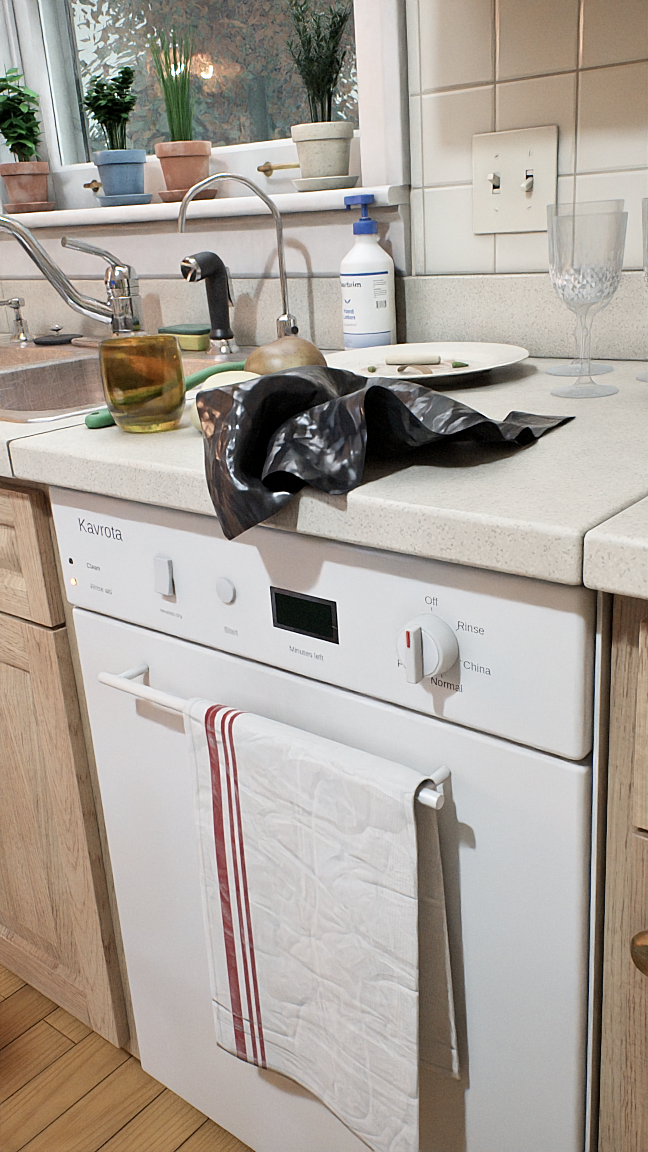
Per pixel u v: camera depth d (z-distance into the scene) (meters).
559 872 0.742
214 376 0.960
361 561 0.768
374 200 1.323
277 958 0.930
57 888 1.278
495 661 0.715
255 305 1.552
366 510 0.712
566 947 0.760
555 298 1.235
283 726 0.844
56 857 1.258
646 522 0.615
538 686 0.697
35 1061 1.446
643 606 0.651
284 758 0.829
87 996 1.303
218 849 0.926
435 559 0.725
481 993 0.834
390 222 1.355
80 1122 1.344
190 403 1.124
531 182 1.217
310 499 0.744
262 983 0.954
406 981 0.807
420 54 1.268
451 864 0.811
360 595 0.780
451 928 0.834
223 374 0.963
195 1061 1.177
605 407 0.952
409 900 0.779
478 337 1.319
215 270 1.458
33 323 1.926
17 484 1.082
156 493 0.858
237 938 0.951
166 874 1.096
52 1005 1.546
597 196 1.180
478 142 1.248
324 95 1.374
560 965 0.769
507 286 1.271
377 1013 0.844
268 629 0.862
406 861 0.769
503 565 0.651
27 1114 1.362
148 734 1.038
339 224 1.408
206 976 1.106
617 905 0.739
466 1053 0.869
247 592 0.865
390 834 0.772
